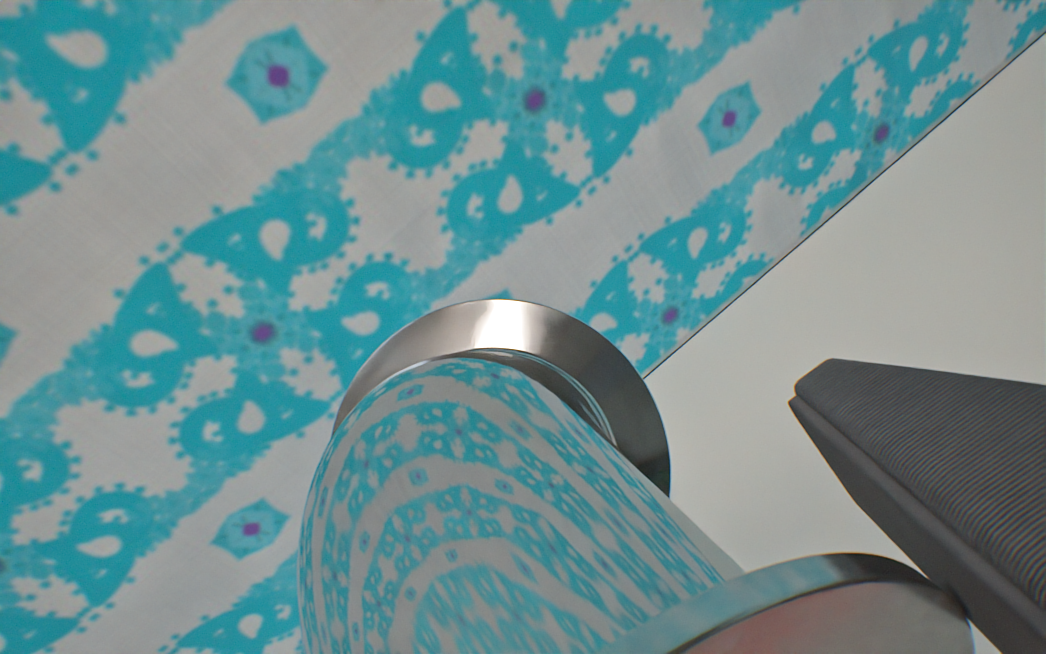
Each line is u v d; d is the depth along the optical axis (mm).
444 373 94
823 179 378
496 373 94
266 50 252
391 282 309
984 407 56
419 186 295
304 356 308
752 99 339
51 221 249
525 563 61
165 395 292
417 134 285
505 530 64
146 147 251
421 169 292
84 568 312
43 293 258
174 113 250
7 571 299
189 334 285
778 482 324
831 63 348
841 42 345
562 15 287
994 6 372
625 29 300
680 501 341
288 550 350
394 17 263
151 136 250
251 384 305
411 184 293
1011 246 334
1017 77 385
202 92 250
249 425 313
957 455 54
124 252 263
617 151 324
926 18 358
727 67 326
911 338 332
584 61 299
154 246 266
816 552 300
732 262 379
